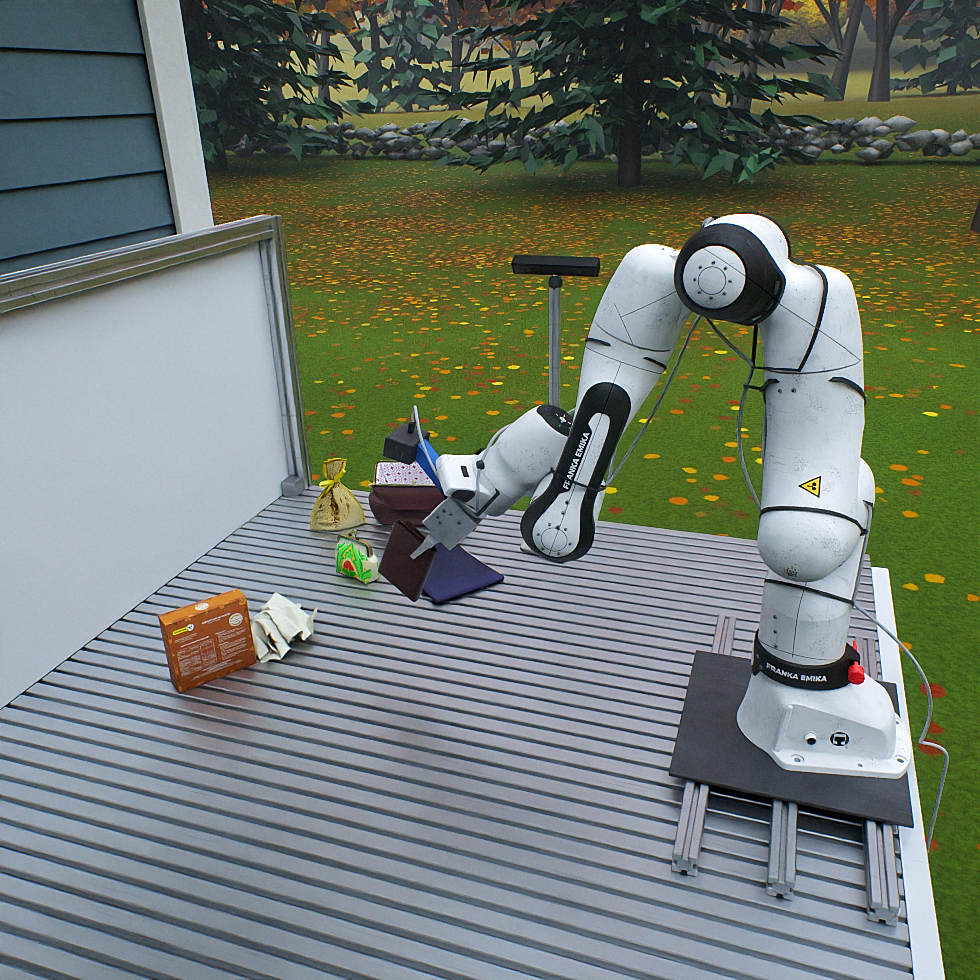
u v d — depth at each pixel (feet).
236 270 6.026
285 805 3.892
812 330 3.250
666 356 3.662
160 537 5.583
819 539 3.287
